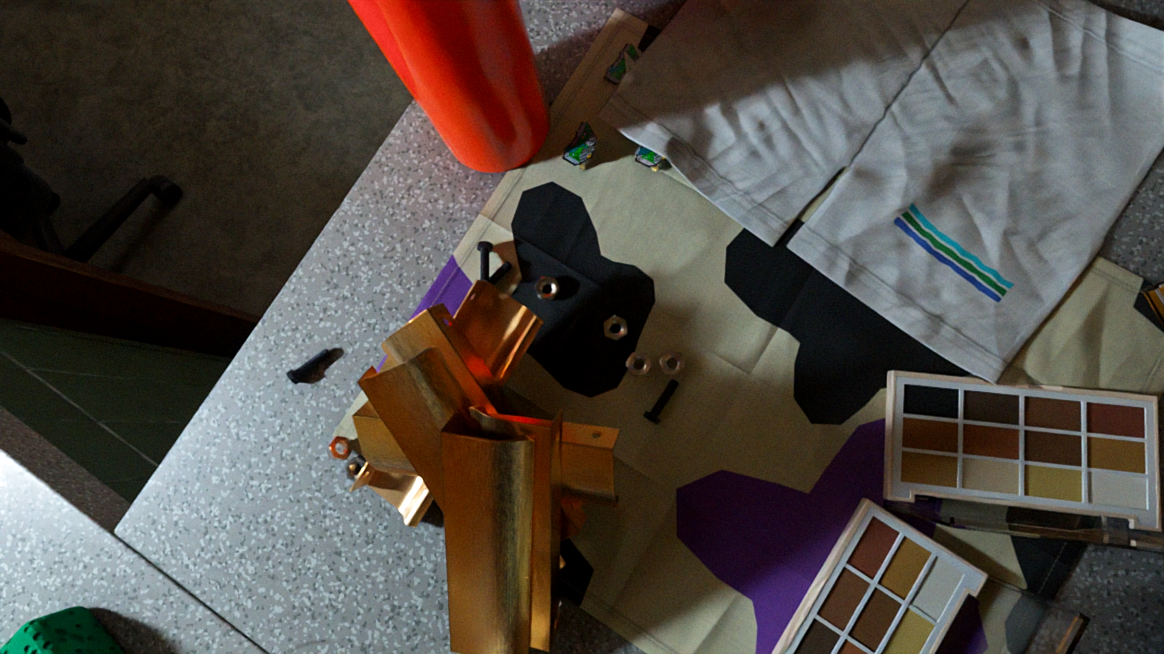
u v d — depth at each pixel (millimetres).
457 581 322
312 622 369
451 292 393
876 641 337
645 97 395
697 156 387
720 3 408
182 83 1479
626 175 396
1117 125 375
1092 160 373
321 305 400
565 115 406
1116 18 383
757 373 370
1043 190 373
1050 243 366
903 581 341
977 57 389
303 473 384
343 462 383
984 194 374
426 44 271
